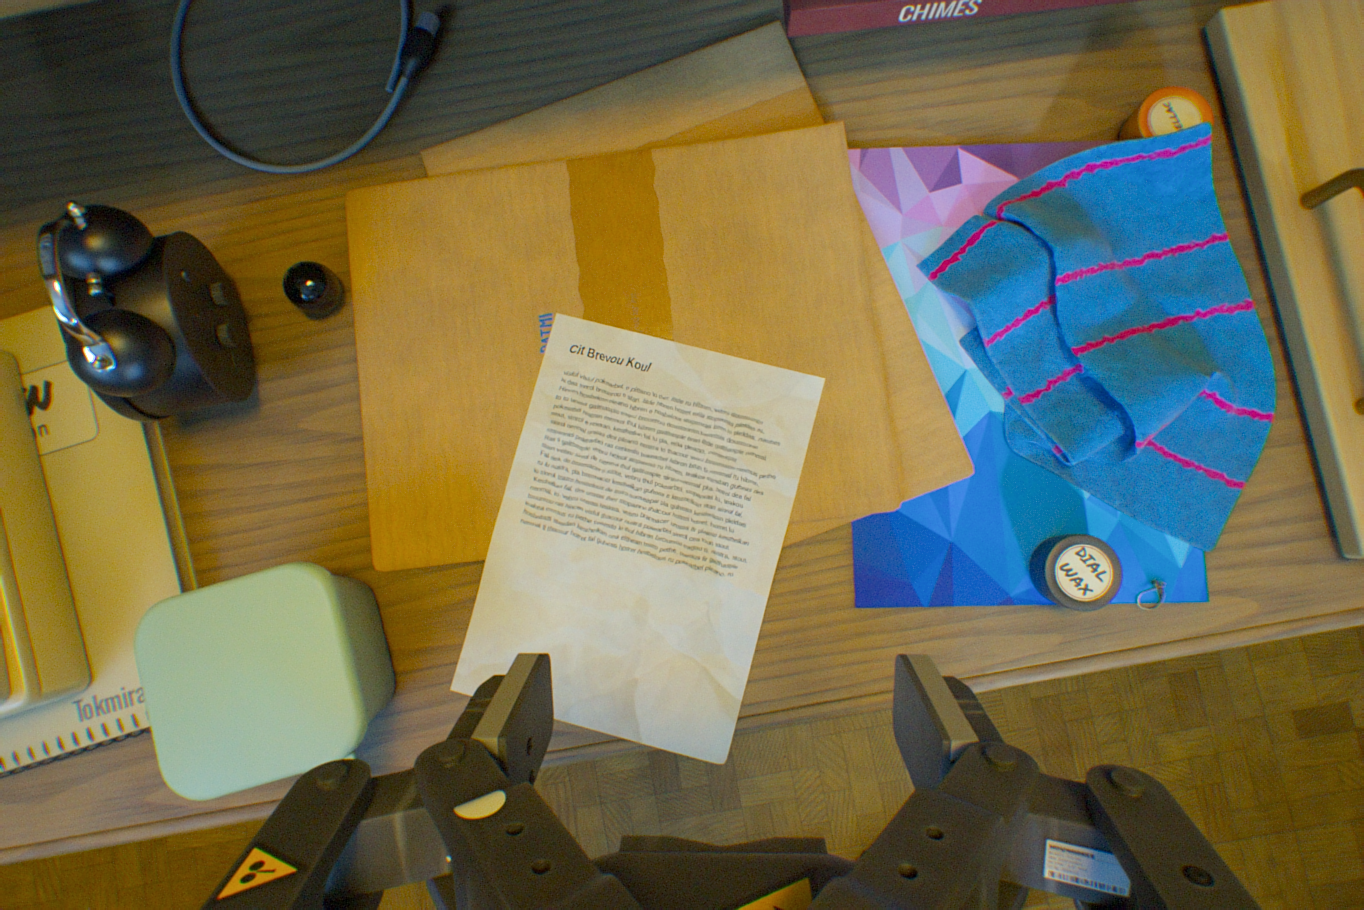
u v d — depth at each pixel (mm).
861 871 99
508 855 103
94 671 387
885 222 410
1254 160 395
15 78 439
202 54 437
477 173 416
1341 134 390
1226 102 407
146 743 396
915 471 392
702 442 397
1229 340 399
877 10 363
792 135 412
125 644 388
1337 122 391
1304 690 1027
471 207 414
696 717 389
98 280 318
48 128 435
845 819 1028
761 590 393
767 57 422
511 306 408
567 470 397
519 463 398
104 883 1050
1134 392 368
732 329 403
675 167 413
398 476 403
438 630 398
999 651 388
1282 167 390
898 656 171
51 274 289
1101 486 390
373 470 404
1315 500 391
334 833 114
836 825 1028
